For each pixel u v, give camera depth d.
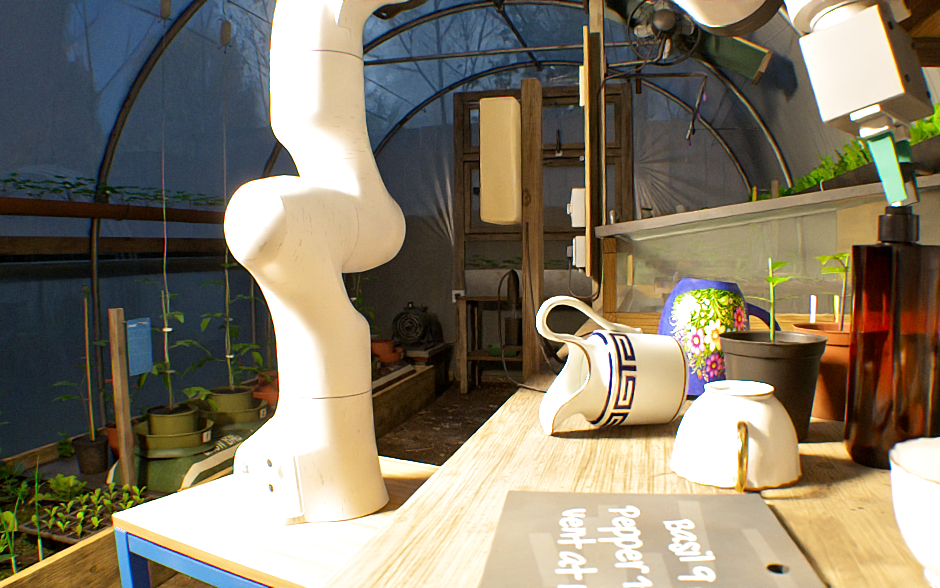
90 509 1.799
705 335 0.712
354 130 0.784
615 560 0.334
